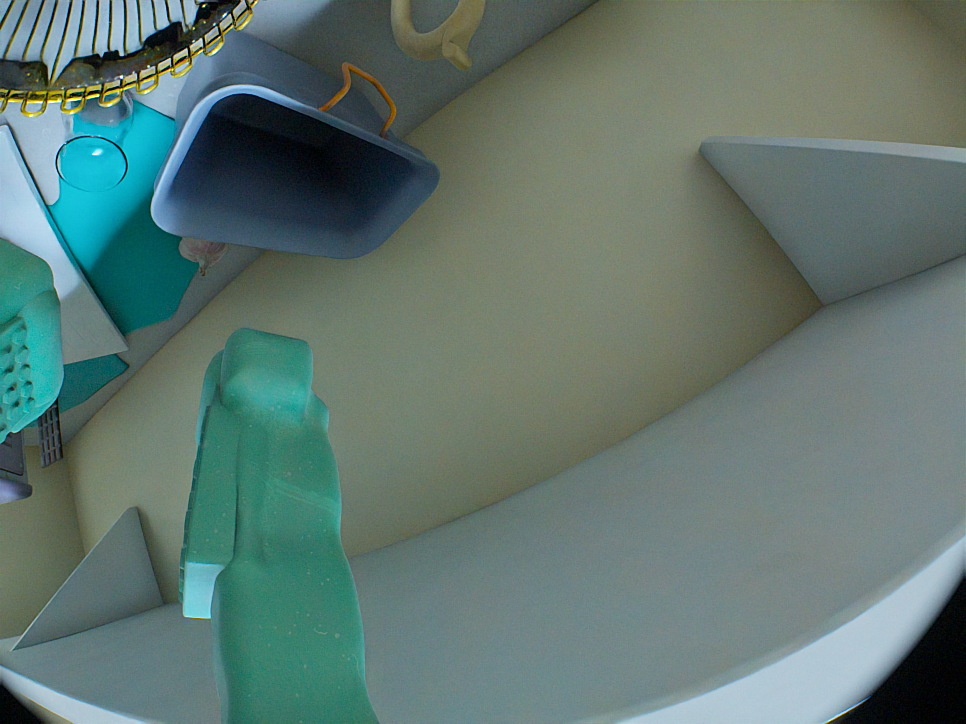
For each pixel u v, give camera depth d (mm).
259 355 60
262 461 51
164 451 551
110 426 644
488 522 269
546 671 70
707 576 73
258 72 244
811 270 256
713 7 358
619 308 339
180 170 266
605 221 362
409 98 432
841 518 59
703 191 329
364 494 394
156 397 588
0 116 219
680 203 336
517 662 79
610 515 155
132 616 413
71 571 572
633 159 363
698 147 339
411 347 414
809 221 230
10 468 271
